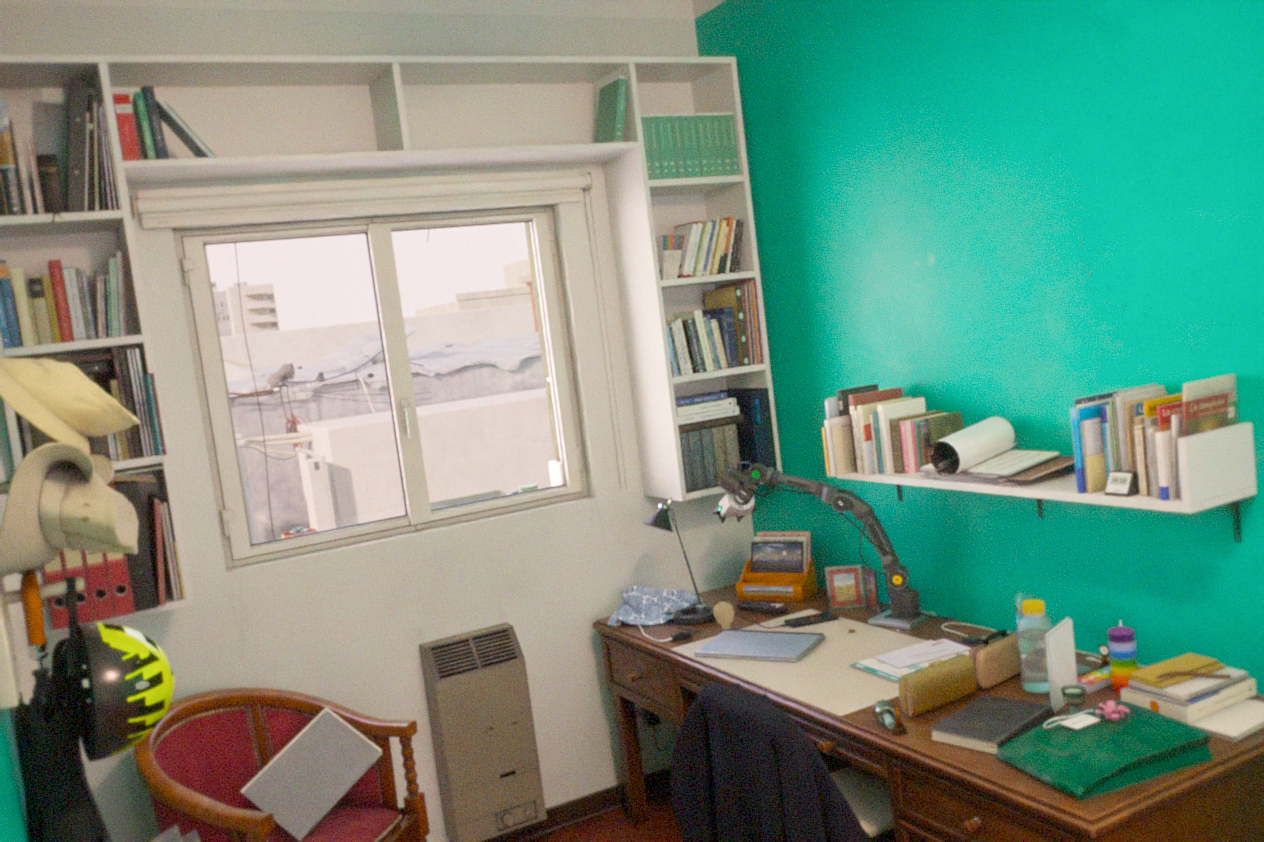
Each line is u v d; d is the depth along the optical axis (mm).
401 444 3671
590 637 3963
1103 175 2675
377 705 3605
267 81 3340
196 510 3333
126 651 1666
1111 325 2719
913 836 2491
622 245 3902
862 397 3294
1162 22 2481
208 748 3154
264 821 2621
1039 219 2862
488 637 3703
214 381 3397
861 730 2590
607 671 3816
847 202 3509
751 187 3951
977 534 3227
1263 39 2291
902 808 2500
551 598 3888
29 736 1646
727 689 2758
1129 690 2472
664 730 4115
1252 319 2402
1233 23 2340
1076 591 2939
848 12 3373
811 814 2459
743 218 3936
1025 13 2803
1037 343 2928
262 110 3393
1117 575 2815
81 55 2912
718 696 2747
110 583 2933
